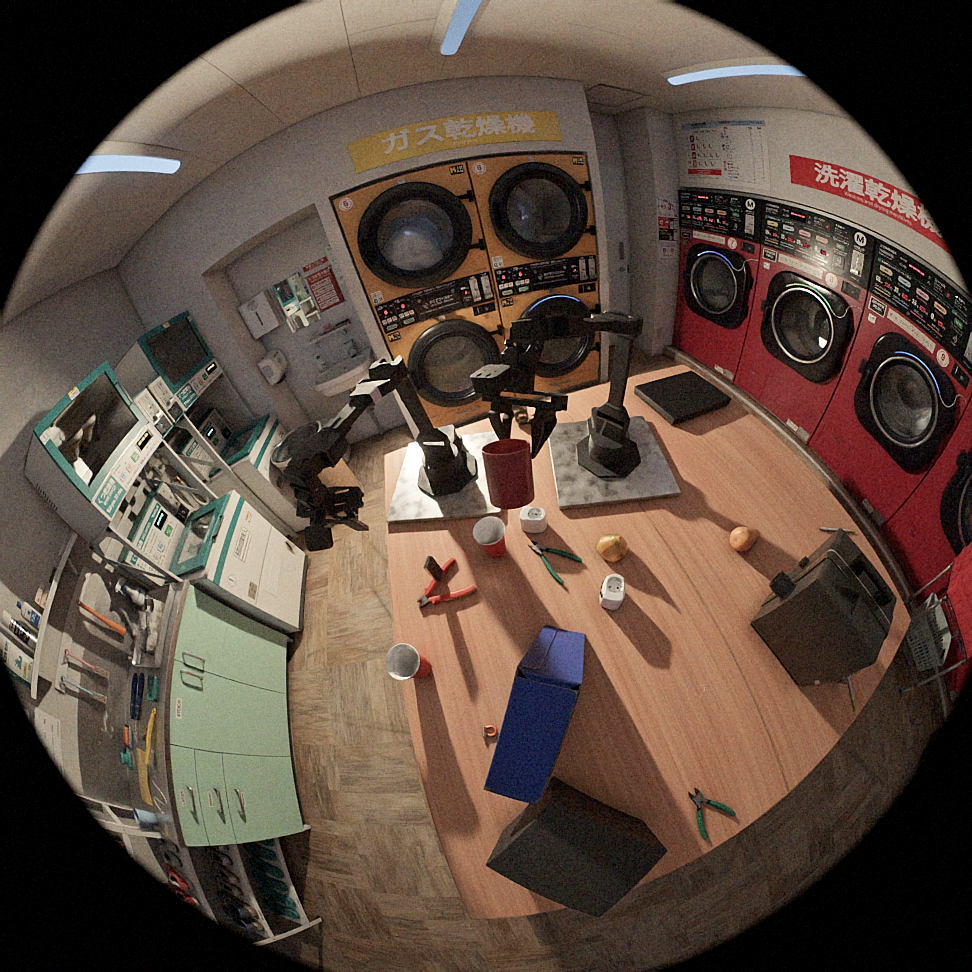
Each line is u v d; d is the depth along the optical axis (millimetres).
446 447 878
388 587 1627
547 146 1058
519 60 453
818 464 1331
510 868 194
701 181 1185
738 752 307
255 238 1081
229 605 1107
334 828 682
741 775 266
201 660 738
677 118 835
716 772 298
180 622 727
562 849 208
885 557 726
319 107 532
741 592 540
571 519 800
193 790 312
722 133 654
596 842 205
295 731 1069
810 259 784
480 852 292
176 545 1058
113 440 740
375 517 2013
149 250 654
